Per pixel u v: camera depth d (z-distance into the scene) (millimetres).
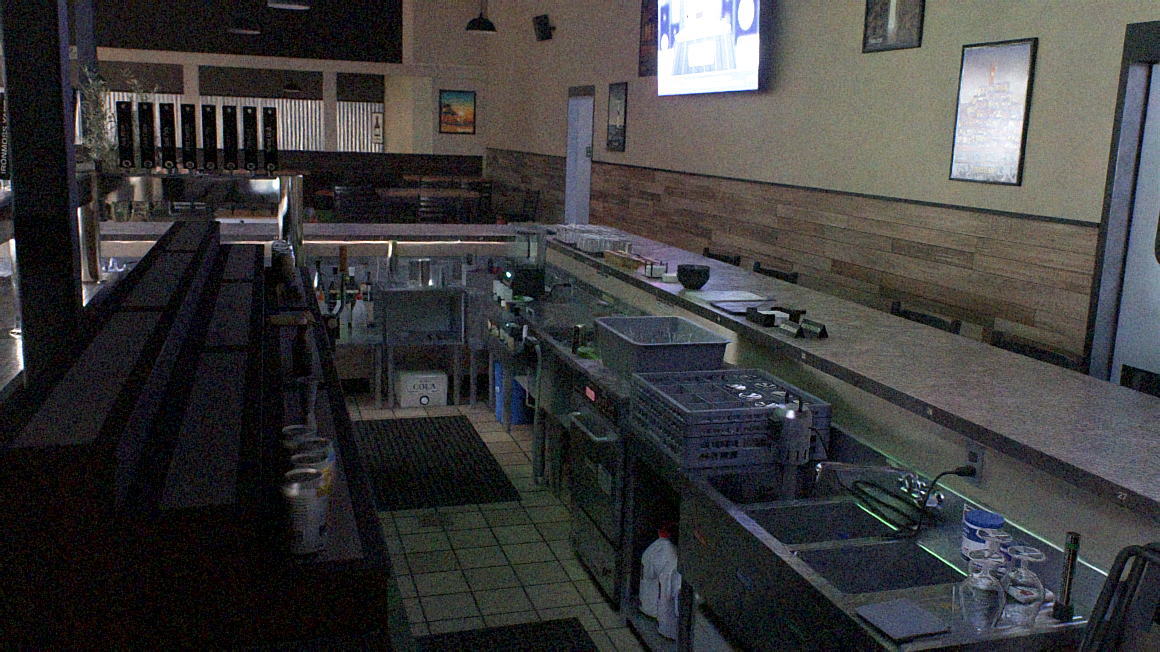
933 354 3392
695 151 8441
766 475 3099
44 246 2507
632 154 9898
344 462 1917
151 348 1920
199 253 3288
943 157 5347
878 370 3124
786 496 3088
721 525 2790
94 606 1359
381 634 1456
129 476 1477
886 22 5783
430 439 5731
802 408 3039
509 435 5886
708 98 8170
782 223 7010
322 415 2221
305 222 7212
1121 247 4330
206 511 1394
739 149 7654
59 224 2508
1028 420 2614
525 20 13840
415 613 3697
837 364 3196
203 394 1986
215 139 4411
